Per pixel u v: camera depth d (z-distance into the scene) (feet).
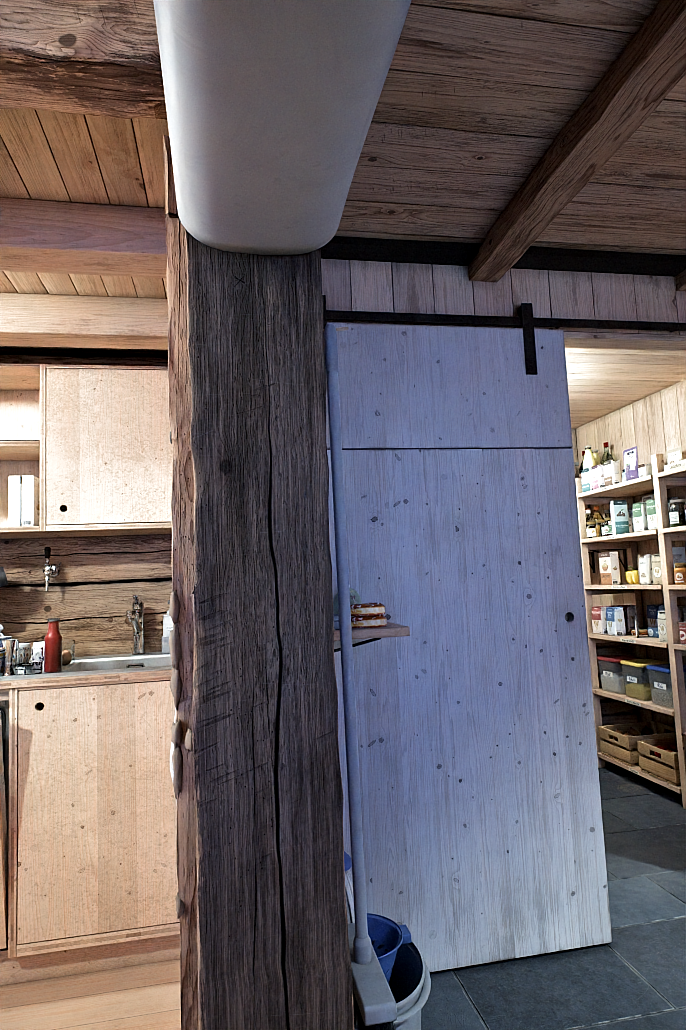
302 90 2.007
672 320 7.754
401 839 6.377
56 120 4.636
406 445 6.811
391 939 5.437
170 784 6.787
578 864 6.684
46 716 6.634
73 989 6.343
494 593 6.821
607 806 10.609
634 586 11.407
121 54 3.487
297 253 3.019
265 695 2.829
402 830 6.388
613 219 6.663
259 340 2.998
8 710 6.765
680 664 10.486
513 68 4.604
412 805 6.431
